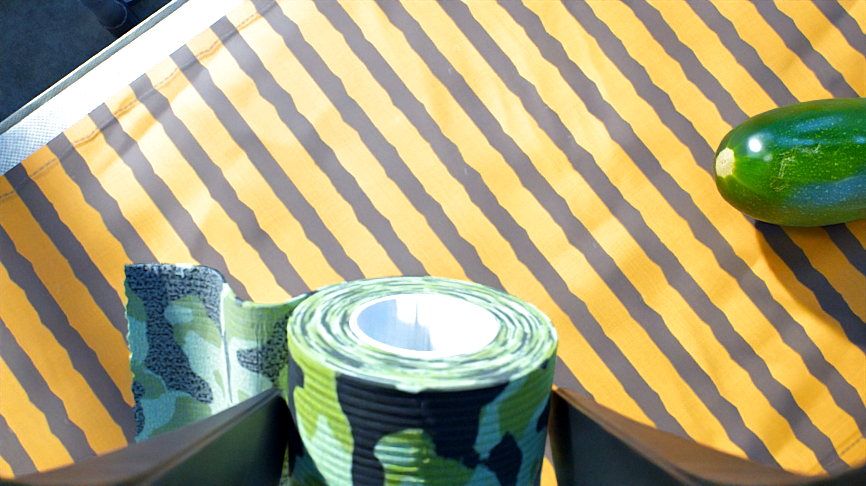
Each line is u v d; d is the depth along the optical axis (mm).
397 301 152
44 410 296
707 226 305
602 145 310
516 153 310
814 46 316
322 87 314
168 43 318
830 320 300
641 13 318
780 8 318
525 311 148
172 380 173
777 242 304
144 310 166
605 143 310
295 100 314
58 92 332
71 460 293
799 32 317
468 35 317
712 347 298
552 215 306
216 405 173
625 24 318
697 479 76
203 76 315
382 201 307
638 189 308
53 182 309
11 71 1215
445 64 316
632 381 296
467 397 115
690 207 306
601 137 311
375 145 311
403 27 318
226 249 305
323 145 311
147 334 168
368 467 119
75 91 316
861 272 302
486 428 118
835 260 303
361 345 127
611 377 297
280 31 318
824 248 304
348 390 117
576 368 297
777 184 258
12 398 297
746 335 299
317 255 304
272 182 309
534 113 312
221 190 308
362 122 312
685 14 318
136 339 167
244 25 318
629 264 303
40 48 1220
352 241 305
